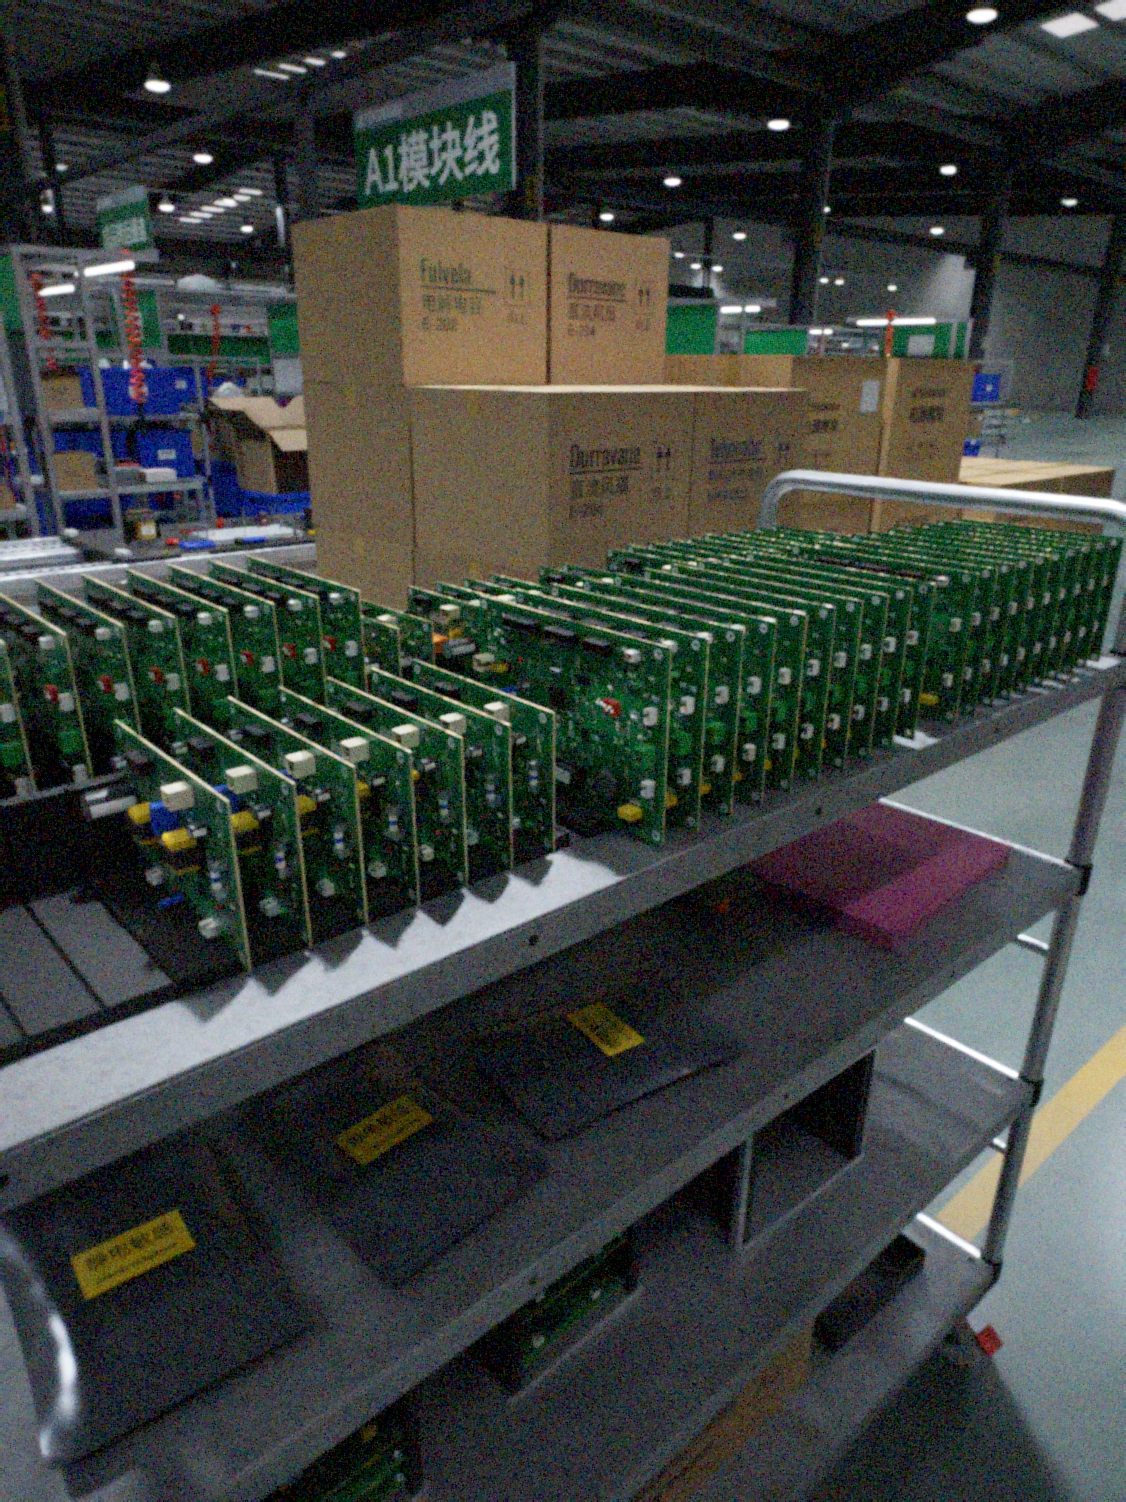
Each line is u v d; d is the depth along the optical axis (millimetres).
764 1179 1222
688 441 2559
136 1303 641
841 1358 1379
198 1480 566
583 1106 828
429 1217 717
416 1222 712
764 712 726
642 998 962
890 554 977
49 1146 436
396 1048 926
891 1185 1226
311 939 557
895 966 1064
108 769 776
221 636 727
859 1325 1414
